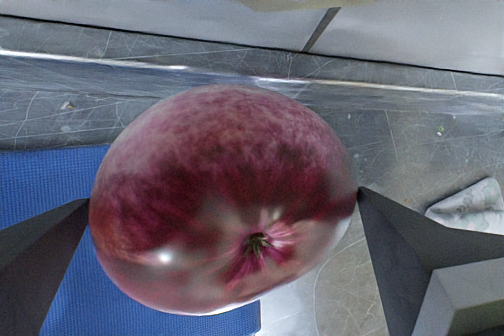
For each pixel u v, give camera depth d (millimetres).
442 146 341
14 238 76
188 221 86
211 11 116
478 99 228
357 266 297
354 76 179
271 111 104
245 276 100
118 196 85
